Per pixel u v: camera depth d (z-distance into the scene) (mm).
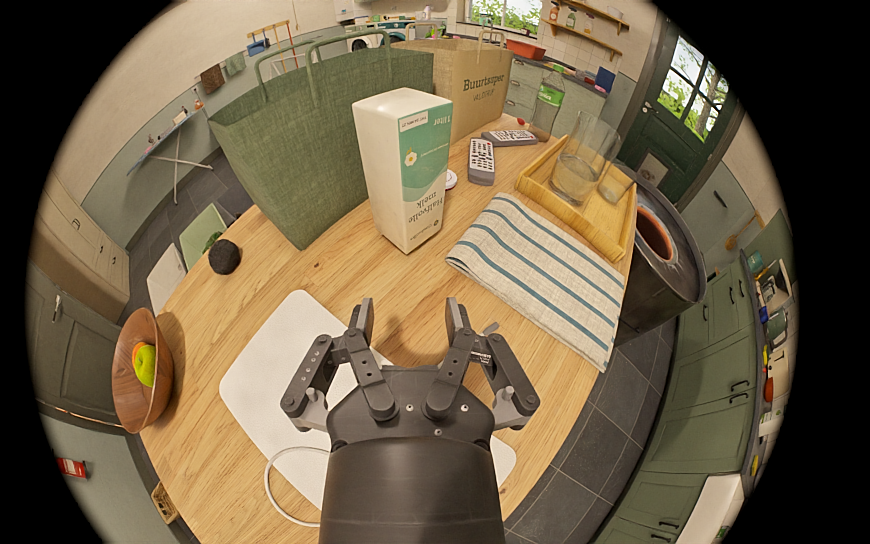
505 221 372
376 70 221
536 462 248
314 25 1603
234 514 208
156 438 237
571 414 269
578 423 1014
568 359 299
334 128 257
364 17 1518
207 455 243
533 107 1582
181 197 1939
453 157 469
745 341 340
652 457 720
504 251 360
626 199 437
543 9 770
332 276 356
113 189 1018
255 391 285
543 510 839
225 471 237
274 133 202
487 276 342
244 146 187
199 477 224
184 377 291
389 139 191
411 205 271
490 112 509
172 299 352
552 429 263
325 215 362
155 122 1064
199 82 1191
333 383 292
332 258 368
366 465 71
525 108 1646
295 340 314
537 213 403
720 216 895
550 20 796
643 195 732
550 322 313
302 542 203
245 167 223
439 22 1466
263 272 364
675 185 1277
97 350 585
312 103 206
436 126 197
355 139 296
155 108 923
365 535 50
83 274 689
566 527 767
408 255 367
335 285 350
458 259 345
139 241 1739
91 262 795
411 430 105
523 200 416
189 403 274
